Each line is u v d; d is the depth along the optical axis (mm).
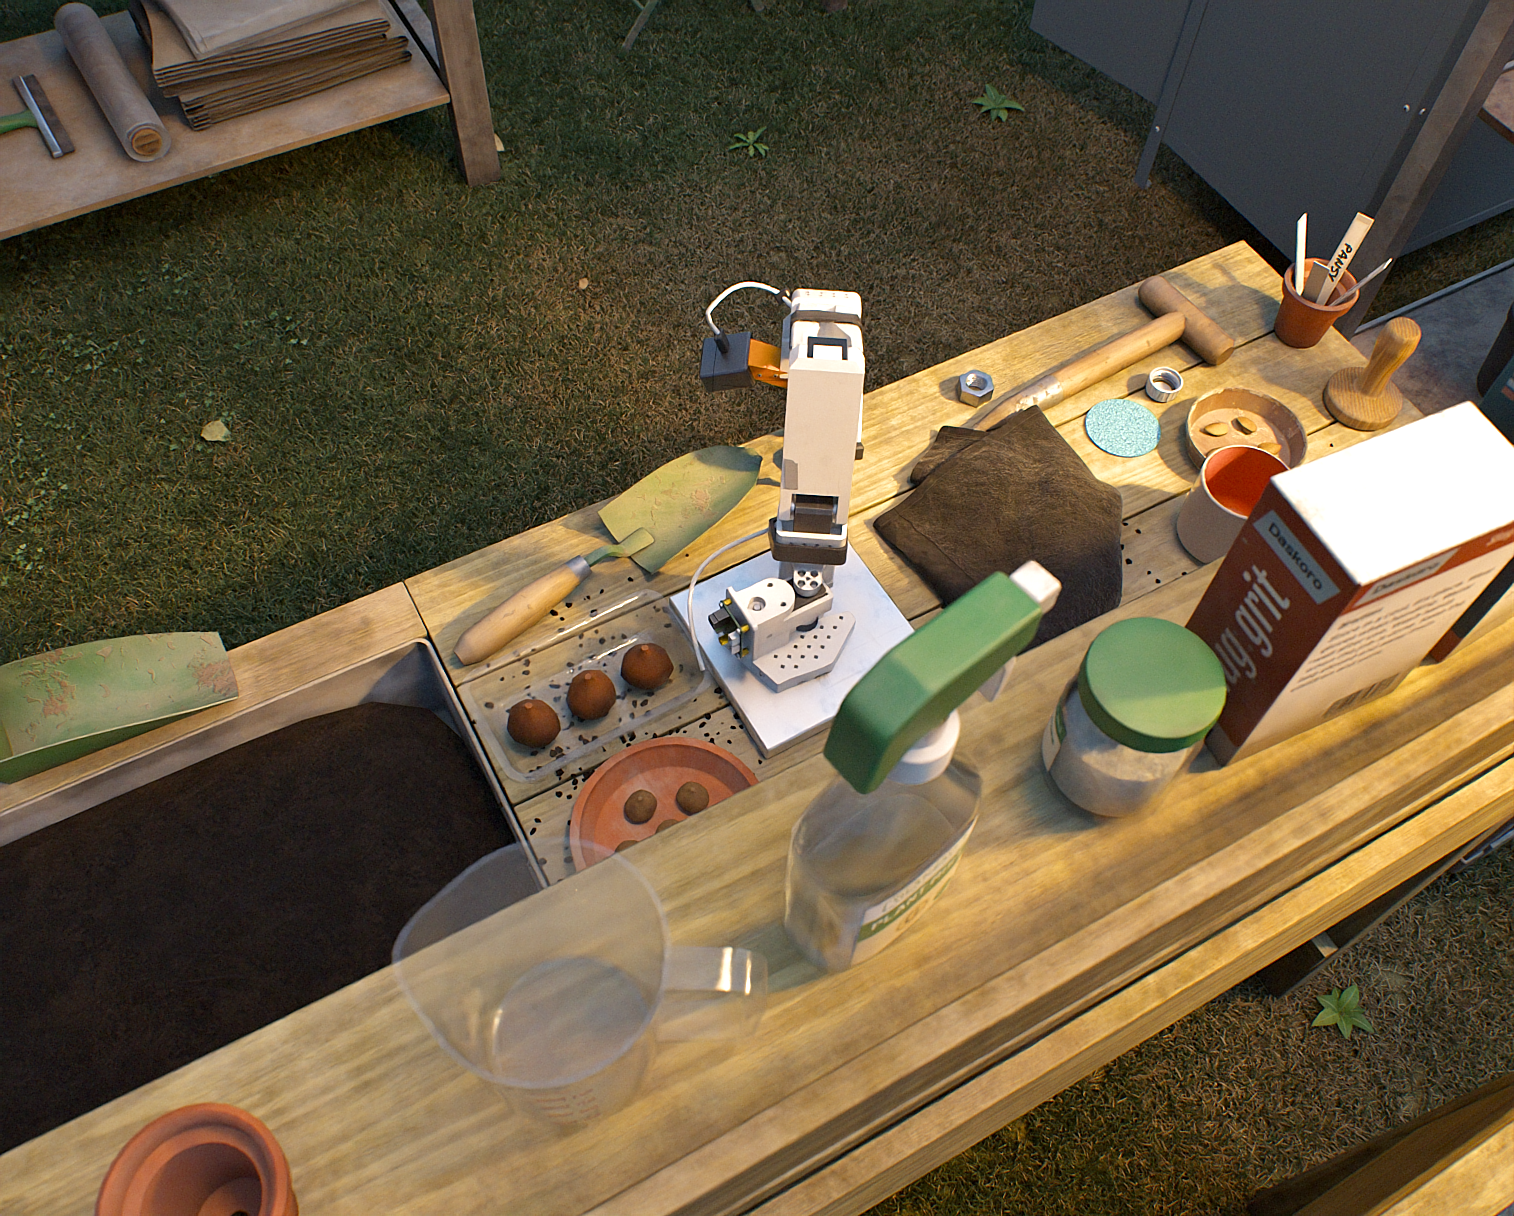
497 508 2197
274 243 2505
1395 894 1485
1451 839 948
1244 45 2304
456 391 2324
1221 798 663
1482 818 944
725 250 2553
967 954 615
